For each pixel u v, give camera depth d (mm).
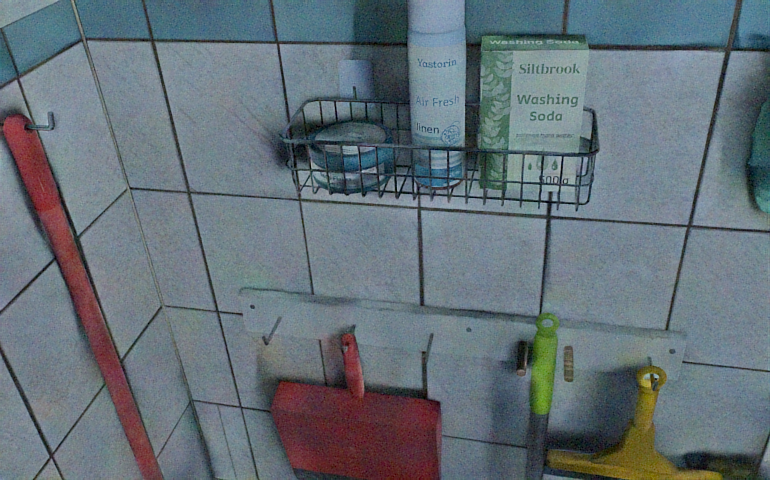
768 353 849
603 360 889
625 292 847
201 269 987
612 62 700
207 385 1127
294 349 1034
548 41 644
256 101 817
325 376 1053
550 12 687
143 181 923
